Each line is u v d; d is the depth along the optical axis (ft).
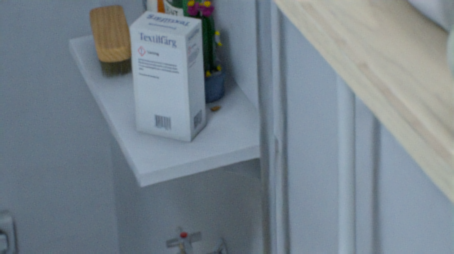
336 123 5.933
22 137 10.452
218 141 6.740
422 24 3.734
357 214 5.852
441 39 3.650
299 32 6.211
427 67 3.518
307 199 6.446
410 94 3.307
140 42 6.680
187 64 6.608
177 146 6.722
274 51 6.588
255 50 6.869
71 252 10.914
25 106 10.379
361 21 3.772
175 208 8.992
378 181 5.571
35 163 10.559
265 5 6.198
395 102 3.331
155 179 6.562
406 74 3.492
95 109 10.586
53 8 10.205
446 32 3.684
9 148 10.444
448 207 4.966
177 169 6.586
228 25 7.249
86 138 10.639
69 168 10.671
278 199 6.869
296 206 6.615
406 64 3.539
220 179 7.843
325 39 3.723
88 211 10.848
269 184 6.511
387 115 3.390
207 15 6.979
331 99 5.948
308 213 6.462
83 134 10.619
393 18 3.776
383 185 5.527
